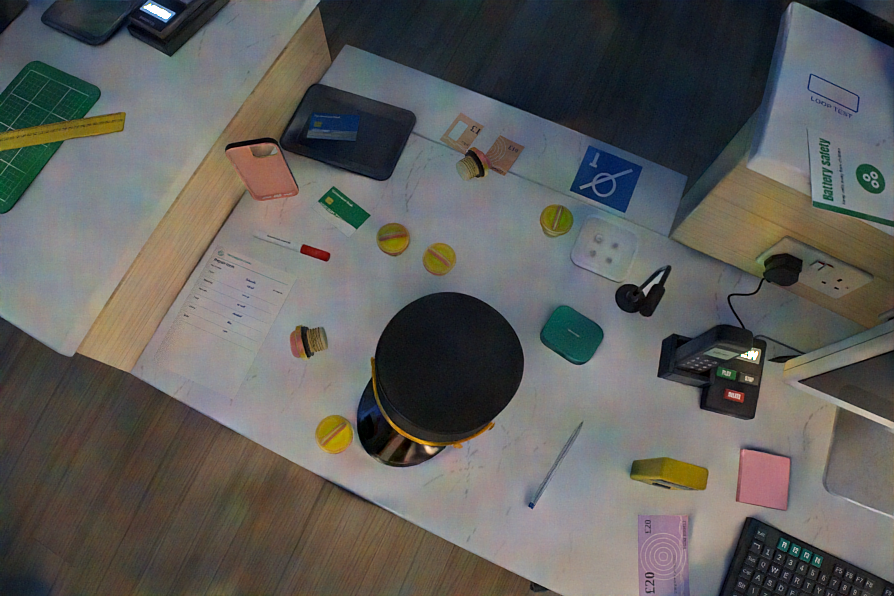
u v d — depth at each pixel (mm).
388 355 683
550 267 855
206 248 863
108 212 705
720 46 1954
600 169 913
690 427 774
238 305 831
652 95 1870
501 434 770
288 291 838
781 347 813
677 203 894
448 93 964
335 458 758
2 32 821
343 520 1414
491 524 731
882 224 505
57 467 1445
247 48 797
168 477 1444
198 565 1371
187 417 1498
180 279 830
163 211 729
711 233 812
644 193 899
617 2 2017
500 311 830
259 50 795
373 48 1928
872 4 1884
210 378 793
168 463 1456
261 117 853
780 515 732
